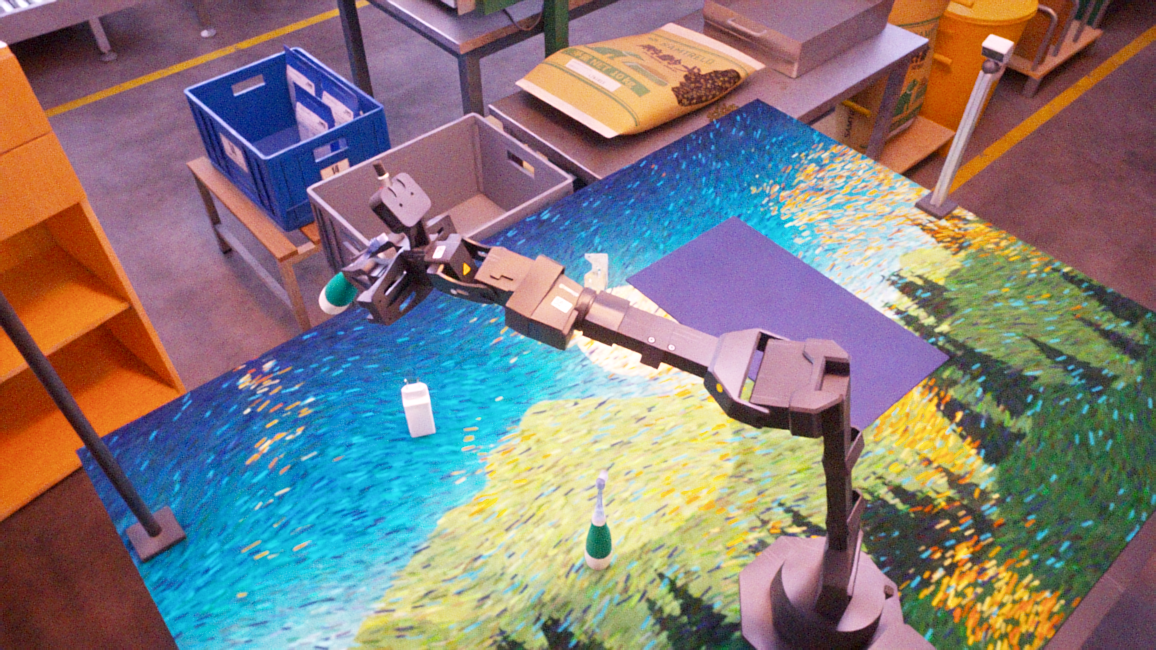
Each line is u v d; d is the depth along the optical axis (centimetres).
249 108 262.7
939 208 164.8
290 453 125.9
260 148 267.8
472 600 109.9
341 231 185.1
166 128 342.5
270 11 413.6
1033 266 155.0
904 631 101.5
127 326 236.3
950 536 116.5
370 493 121.1
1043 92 362.9
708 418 130.6
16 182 177.9
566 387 134.8
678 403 132.6
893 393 133.6
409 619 108.1
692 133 184.8
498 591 110.8
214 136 245.3
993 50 141.4
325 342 141.5
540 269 84.6
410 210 85.4
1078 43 370.3
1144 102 357.5
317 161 233.5
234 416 130.7
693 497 120.7
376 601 109.8
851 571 95.0
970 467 124.4
